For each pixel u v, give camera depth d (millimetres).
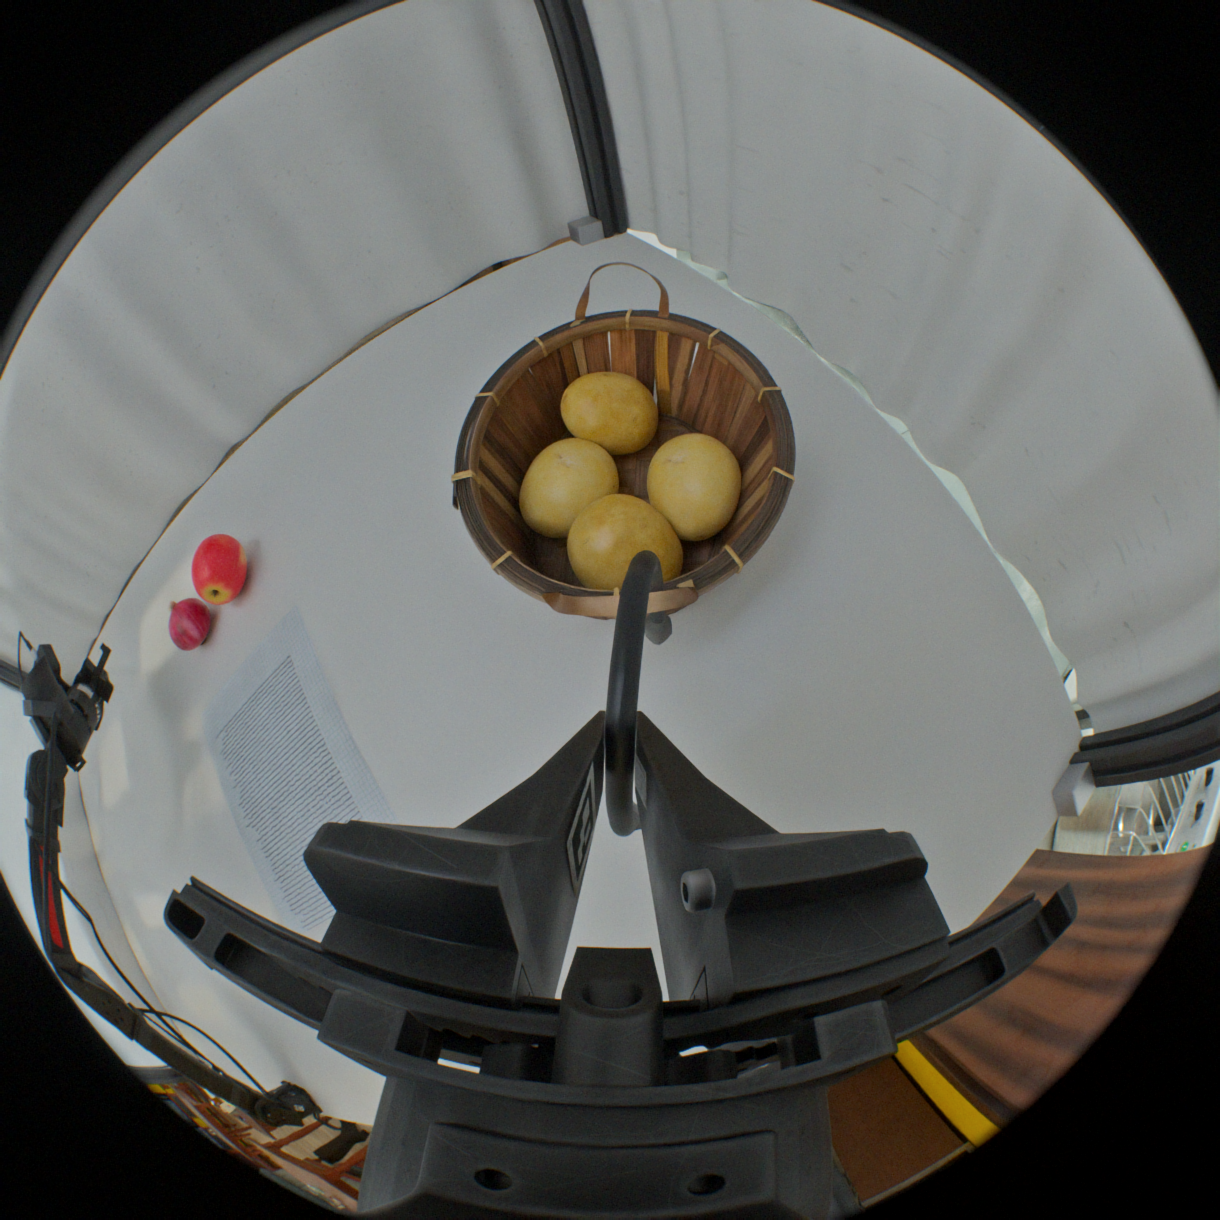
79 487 298
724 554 244
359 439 452
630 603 119
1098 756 190
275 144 166
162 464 424
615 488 338
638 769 105
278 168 206
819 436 370
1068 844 416
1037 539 256
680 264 478
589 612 198
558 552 368
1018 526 269
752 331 421
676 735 315
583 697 332
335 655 373
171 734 382
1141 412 81
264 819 334
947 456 326
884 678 302
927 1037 225
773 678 316
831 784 286
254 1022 247
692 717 317
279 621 396
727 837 66
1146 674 143
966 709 280
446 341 483
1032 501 241
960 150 76
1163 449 73
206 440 470
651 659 333
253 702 373
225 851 328
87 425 256
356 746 344
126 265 138
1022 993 150
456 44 137
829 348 381
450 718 341
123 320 202
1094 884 180
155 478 435
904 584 320
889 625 313
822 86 115
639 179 420
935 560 320
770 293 415
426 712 345
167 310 260
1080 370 132
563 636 348
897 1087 425
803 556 340
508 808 75
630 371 362
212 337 354
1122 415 104
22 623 263
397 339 506
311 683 368
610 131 340
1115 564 173
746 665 322
